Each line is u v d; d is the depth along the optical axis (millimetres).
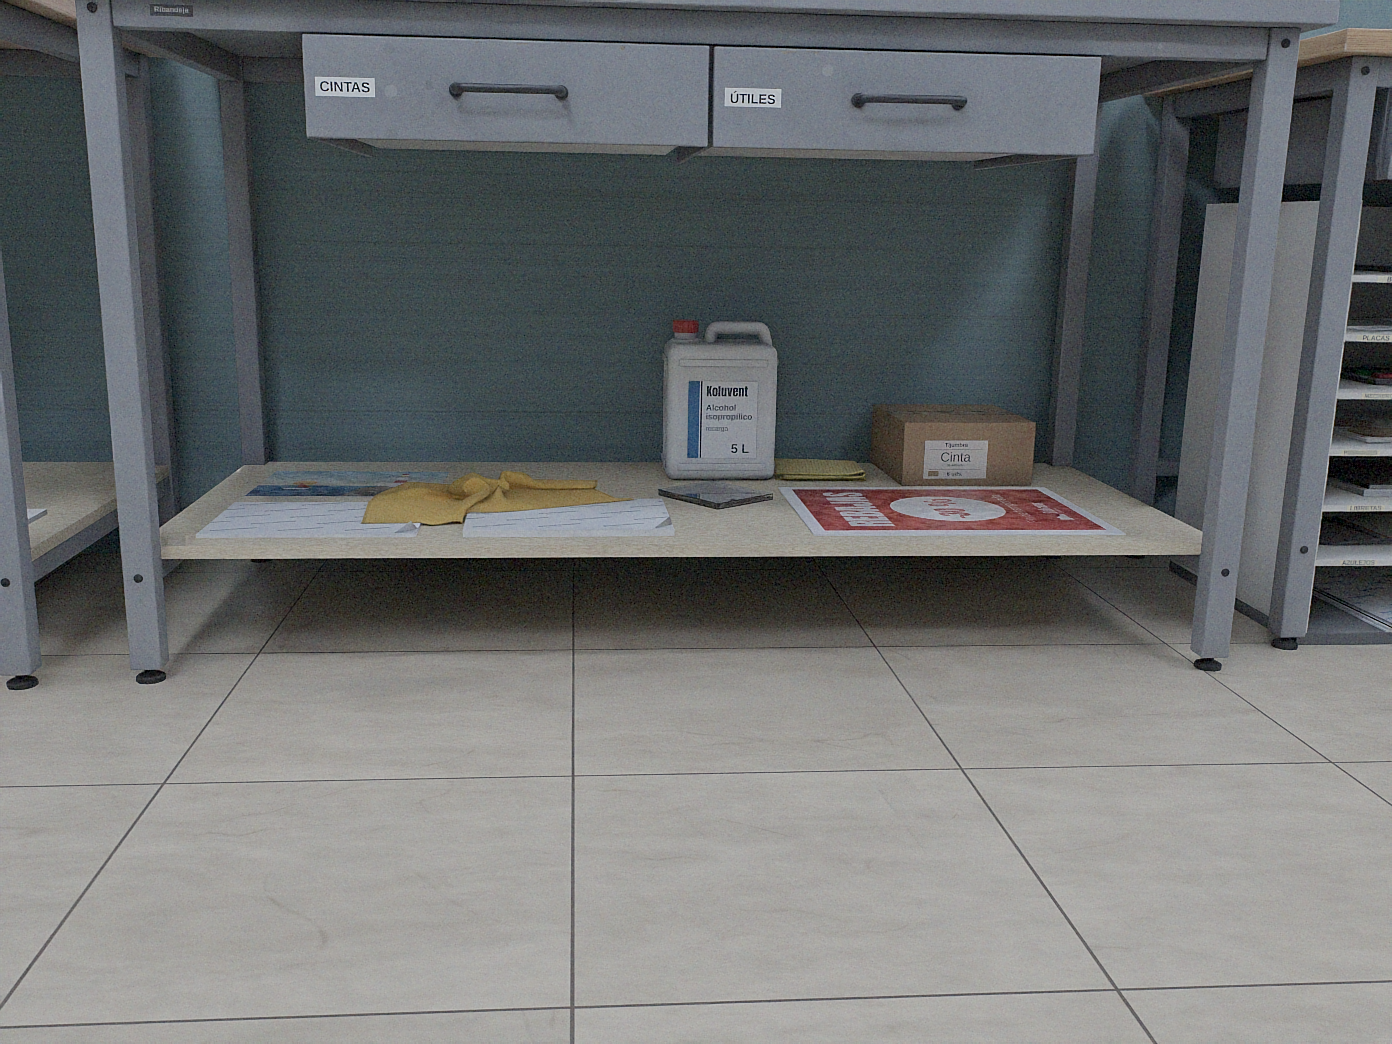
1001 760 1552
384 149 2302
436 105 1611
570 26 1615
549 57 1609
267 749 1547
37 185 2268
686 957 1125
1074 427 2443
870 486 2239
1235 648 1985
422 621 2047
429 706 1691
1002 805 1431
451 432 2423
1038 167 2404
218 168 2286
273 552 1768
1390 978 1113
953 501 2112
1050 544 1858
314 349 2369
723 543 1823
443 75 1604
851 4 1604
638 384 2432
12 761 1502
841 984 1089
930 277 2432
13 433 1668
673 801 1427
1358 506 1982
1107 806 1434
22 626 1704
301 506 1983
